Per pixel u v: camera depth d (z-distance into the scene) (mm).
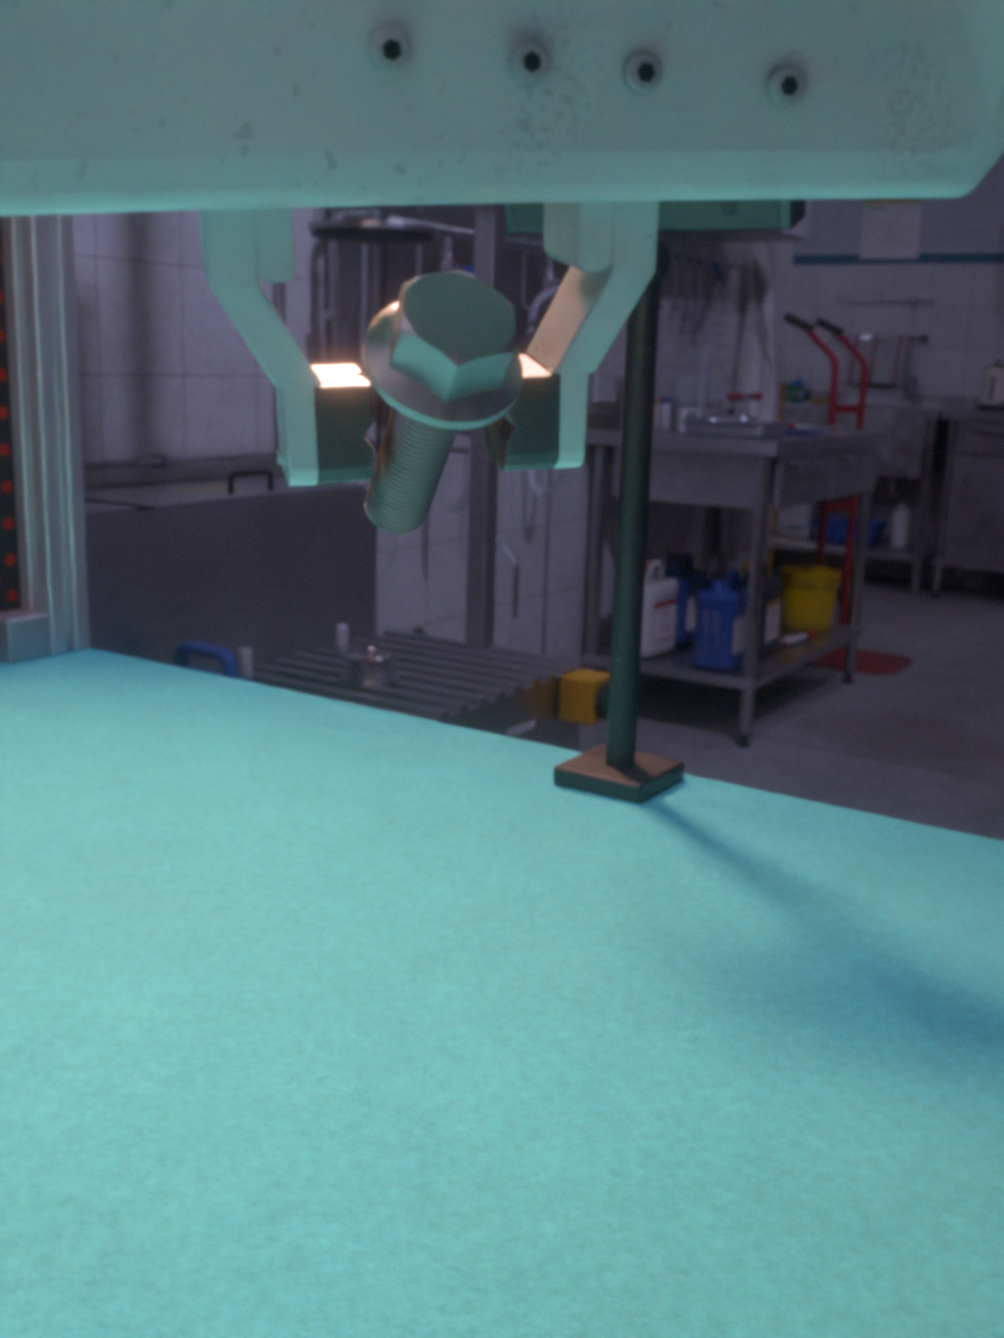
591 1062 469
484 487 2325
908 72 207
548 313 235
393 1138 419
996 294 6341
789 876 649
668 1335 335
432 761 820
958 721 4014
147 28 178
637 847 683
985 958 562
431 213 2943
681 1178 402
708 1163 410
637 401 729
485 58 190
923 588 6554
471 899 610
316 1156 408
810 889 633
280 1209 381
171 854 653
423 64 189
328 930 572
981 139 214
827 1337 336
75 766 788
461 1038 483
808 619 4303
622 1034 489
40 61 176
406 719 915
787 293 4961
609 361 3768
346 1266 358
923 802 3234
